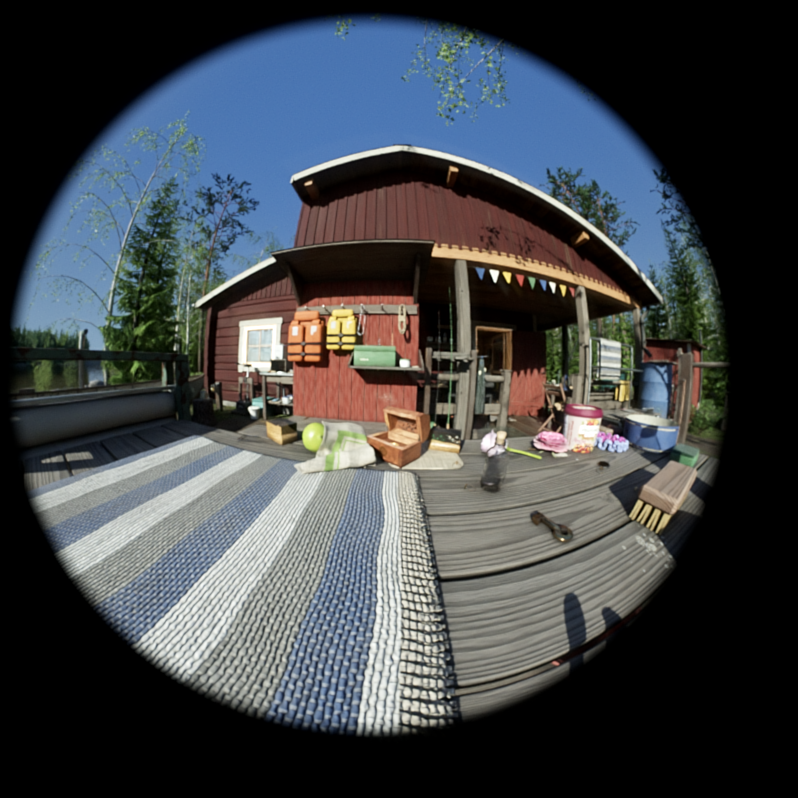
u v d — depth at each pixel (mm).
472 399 1849
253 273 3588
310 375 2055
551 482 239
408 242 1408
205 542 123
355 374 1999
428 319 4162
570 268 1749
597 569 63
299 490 257
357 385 2000
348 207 2094
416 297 1843
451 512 223
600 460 252
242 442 421
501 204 1838
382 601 98
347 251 1565
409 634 67
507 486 261
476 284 2876
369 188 2049
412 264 1699
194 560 97
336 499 244
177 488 187
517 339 3783
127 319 2981
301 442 470
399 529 188
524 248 1843
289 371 3619
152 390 426
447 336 4123
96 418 221
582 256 1693
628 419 284
